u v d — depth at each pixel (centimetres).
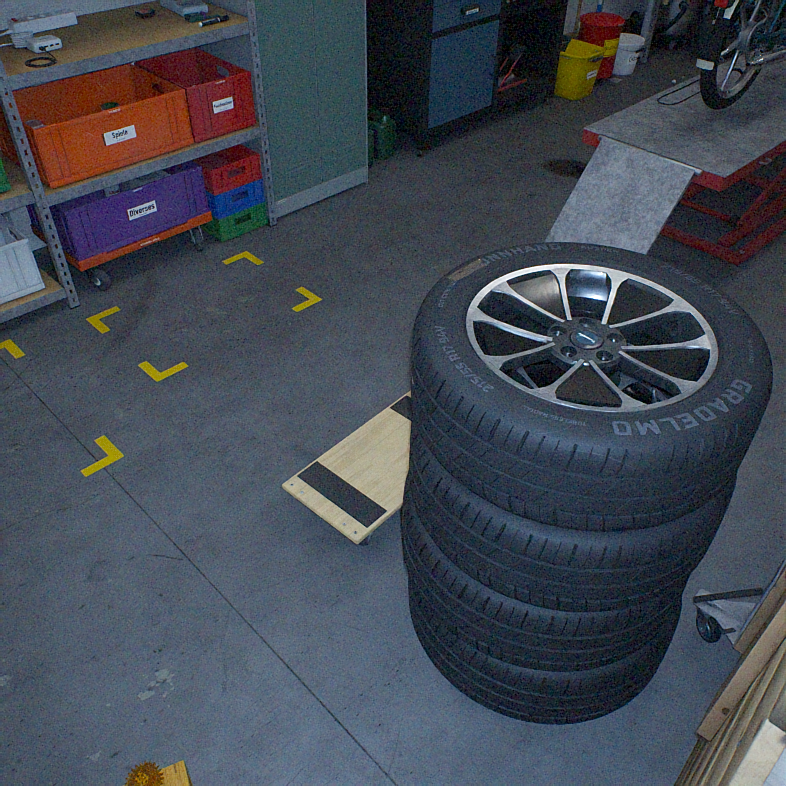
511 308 158.7
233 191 331.3
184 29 286.3
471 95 416.0
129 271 322.6
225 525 220.7
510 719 178.6
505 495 132.2
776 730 81.2
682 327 149.9
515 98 444.7
